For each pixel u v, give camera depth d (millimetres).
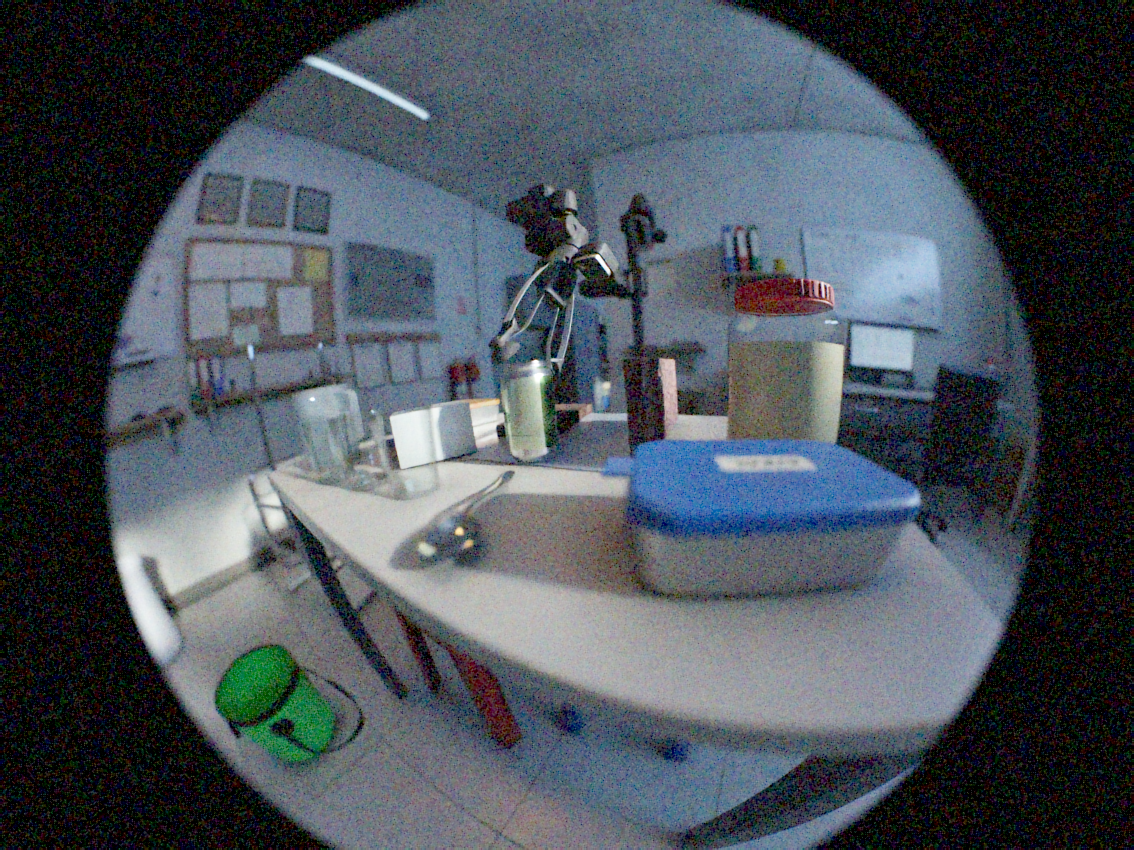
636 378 302
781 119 996
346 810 229
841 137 891
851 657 69
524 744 485
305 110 612
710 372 1939
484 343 2743
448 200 2017
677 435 441
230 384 893
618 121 1326
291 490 299
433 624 129
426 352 2106
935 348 1068
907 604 77
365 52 444
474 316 2574
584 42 666
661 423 389
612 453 366
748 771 341
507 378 320
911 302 1081
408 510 243
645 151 1587
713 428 470
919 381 1197
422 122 1098
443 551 175
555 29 576
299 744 283
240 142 475
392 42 450
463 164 1664
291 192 899
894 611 78
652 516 114
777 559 106
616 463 170
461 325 2440
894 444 974
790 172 1207
